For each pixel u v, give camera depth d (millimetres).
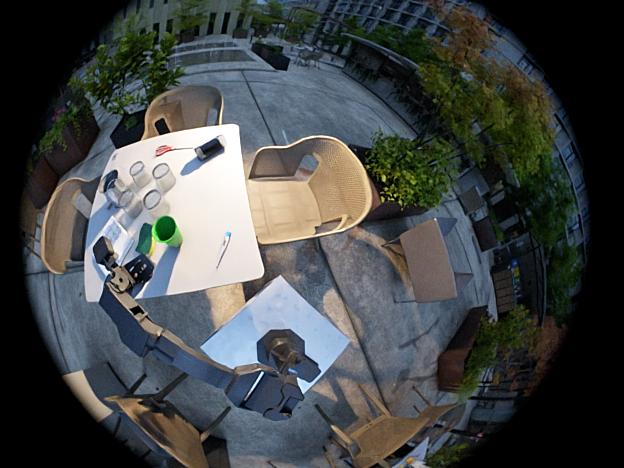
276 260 1258
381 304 1385
